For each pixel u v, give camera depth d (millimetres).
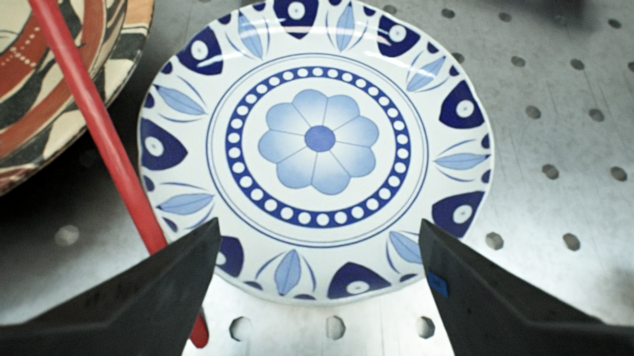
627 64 298
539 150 255
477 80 277
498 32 301
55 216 208
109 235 206
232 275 171
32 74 198
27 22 212
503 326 78
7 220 204
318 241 201
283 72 248
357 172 221
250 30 247
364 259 195
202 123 225
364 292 172
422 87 247
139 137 193
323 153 225
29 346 53
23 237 201
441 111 239
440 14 305
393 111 242
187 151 213
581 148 259
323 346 191
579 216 236
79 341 63
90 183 218
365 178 220
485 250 221
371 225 208
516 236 226
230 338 189
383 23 253
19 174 153
